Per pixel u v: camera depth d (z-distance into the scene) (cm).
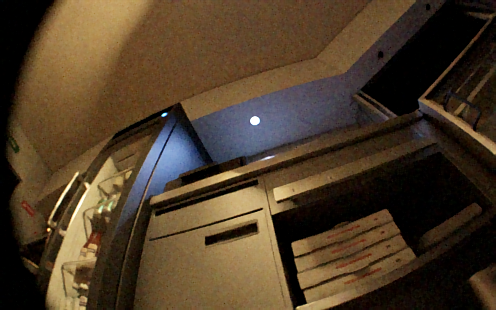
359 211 60.4
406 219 77.8
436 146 54.9
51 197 119.6
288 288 35.3
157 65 147.4
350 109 157.5
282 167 62.3
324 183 48.4
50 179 147.8
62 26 82.3
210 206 55.8
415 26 121.4
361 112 153.1
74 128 145.7
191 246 46.2
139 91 155.2
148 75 149.7
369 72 140.1
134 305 33.7
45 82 101.2
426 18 117.9
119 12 104.9
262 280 37.3
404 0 118.4
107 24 106.2
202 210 55.1
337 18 162.9
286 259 47.5
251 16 146.1
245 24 149.3
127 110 161.3
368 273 38.0
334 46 166.7
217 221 51.3
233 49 160.6
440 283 63.5
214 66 165.3
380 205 62.0
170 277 39.8
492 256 36.3
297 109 146.2
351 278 38.1
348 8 158.0
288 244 62.1
